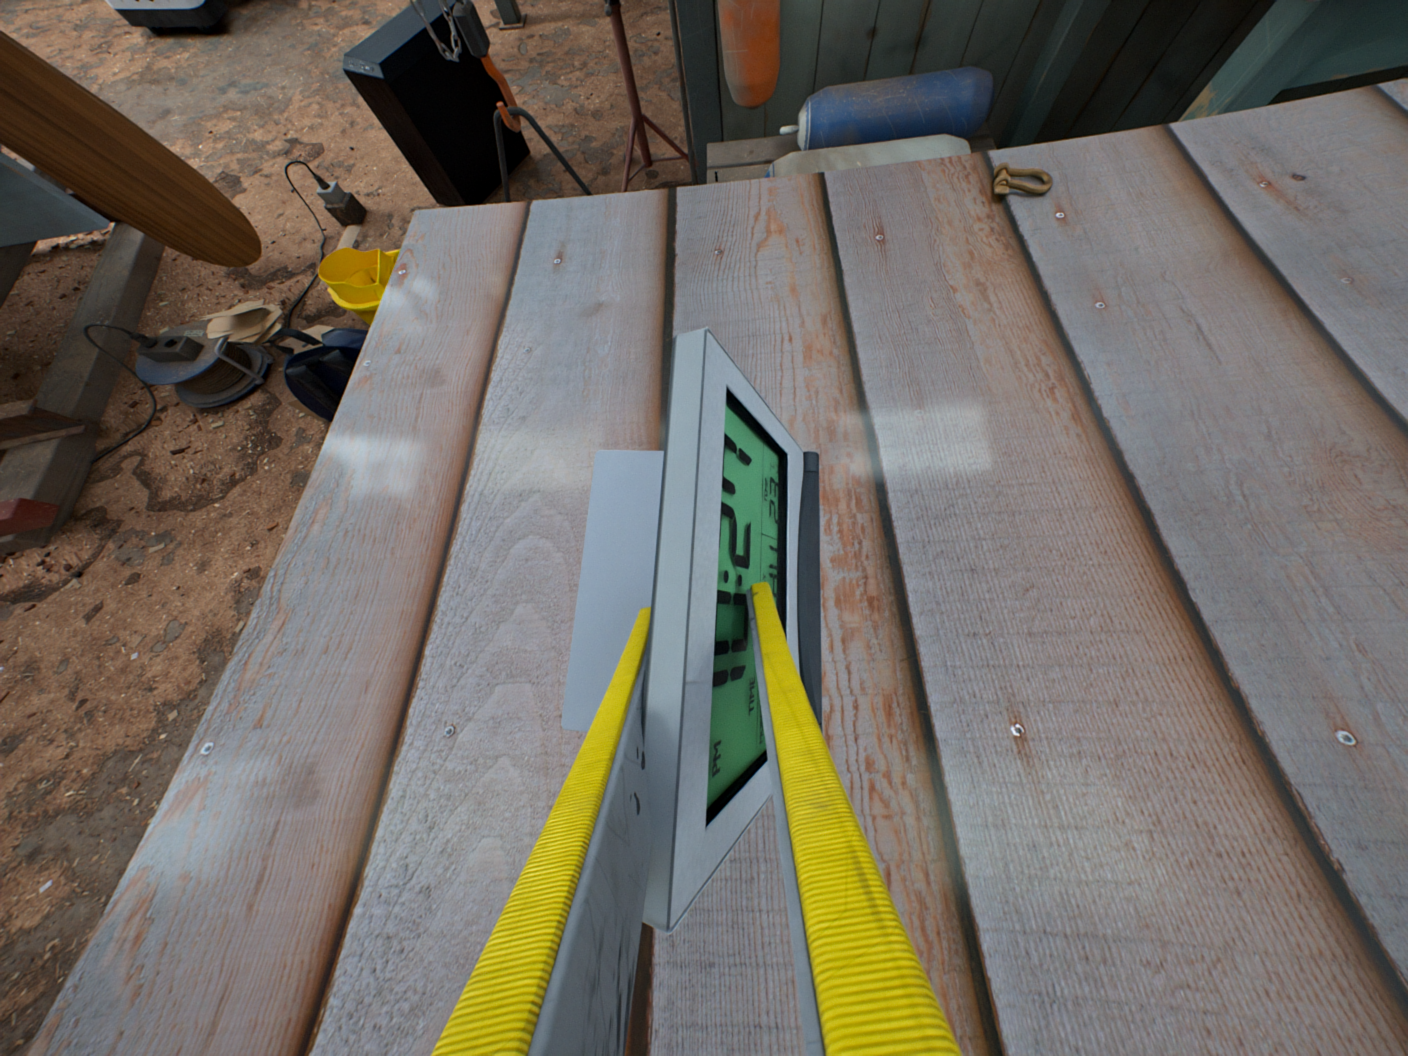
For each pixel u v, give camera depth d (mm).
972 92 1068
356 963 265
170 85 2583
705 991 245
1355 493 323
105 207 1473
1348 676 280
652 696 58
